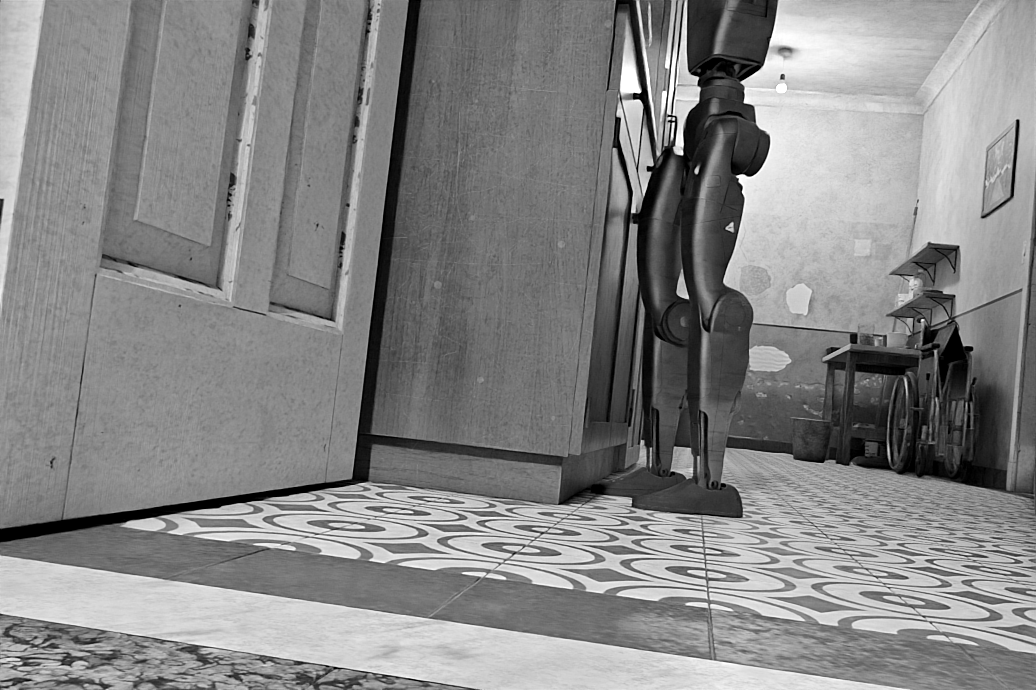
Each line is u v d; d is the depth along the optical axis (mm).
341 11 1398
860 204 8098
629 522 1504
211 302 1111
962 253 6412
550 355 1648
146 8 960
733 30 1883
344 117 1444
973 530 2100
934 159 7524
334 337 1473
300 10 1259
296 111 1305
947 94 7297
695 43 1955
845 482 3839
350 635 634
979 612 1007
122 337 951
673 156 2016
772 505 2188
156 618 623
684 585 974
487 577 899
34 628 571
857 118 8155
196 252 1088
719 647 716
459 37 1716
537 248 1666
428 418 1672
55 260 846
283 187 1262
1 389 797
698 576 1042
